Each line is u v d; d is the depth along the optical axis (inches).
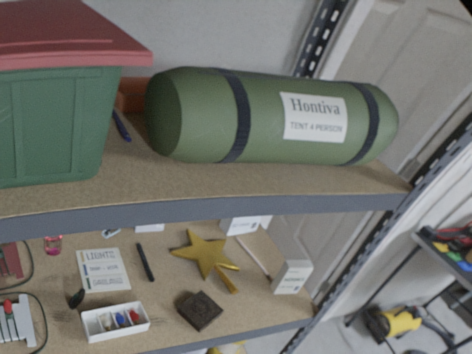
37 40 14.86
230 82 18.74
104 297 38.33
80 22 17.41
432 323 83.23
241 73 19.48
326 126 19.85
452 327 82.48
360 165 25.43
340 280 33.96
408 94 49.48
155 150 23.38
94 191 21.10
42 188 21.22
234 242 43.58
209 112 18.66
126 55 14.57
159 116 20.68
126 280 39.52
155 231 44.27
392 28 50.21
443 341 79.70
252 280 40.02
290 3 27.15
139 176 22.12
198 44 29.70
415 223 58.87
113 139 24.81
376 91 20.54
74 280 39.61
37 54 14.02
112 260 41.18
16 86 15.75
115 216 21.02
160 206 21.00
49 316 36.92
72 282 39.45
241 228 43.71
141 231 43.99
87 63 14.66
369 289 76.95
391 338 80.27
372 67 54.42
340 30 29.34
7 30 16.24
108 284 39.13
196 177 22.33
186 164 23.20
